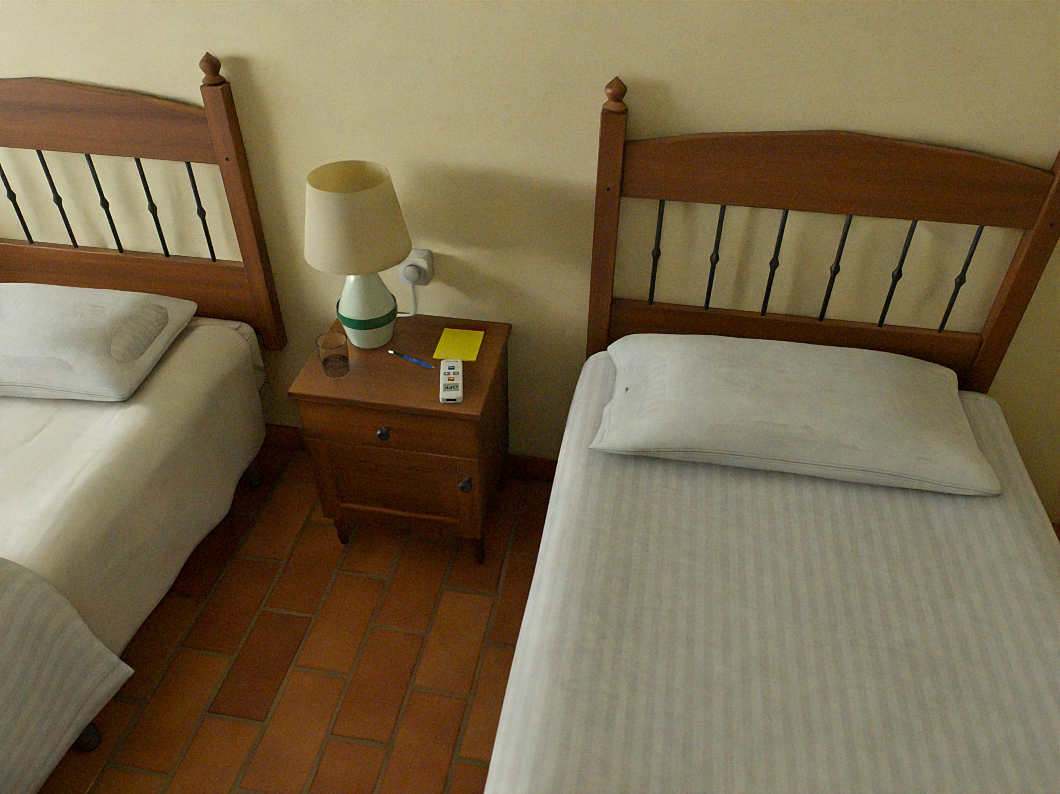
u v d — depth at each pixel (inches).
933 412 63.30
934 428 61.83
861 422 61.87
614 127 66.57
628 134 68.71
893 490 63.46
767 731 47.58
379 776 68.10
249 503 92.97
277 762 68.91
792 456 62.29
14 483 65.15
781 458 62.52
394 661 76.71
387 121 71.89
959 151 63.56
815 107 64.63
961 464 60.35
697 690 49.65
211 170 78.24
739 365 66.95
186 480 73.77
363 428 74.58
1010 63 60.21
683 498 62.63
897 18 59.72
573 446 67.68
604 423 68.42
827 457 61.81
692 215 72.20
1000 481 63.70
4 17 72.32
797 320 75.21
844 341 75.48
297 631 79.31
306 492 94.40
